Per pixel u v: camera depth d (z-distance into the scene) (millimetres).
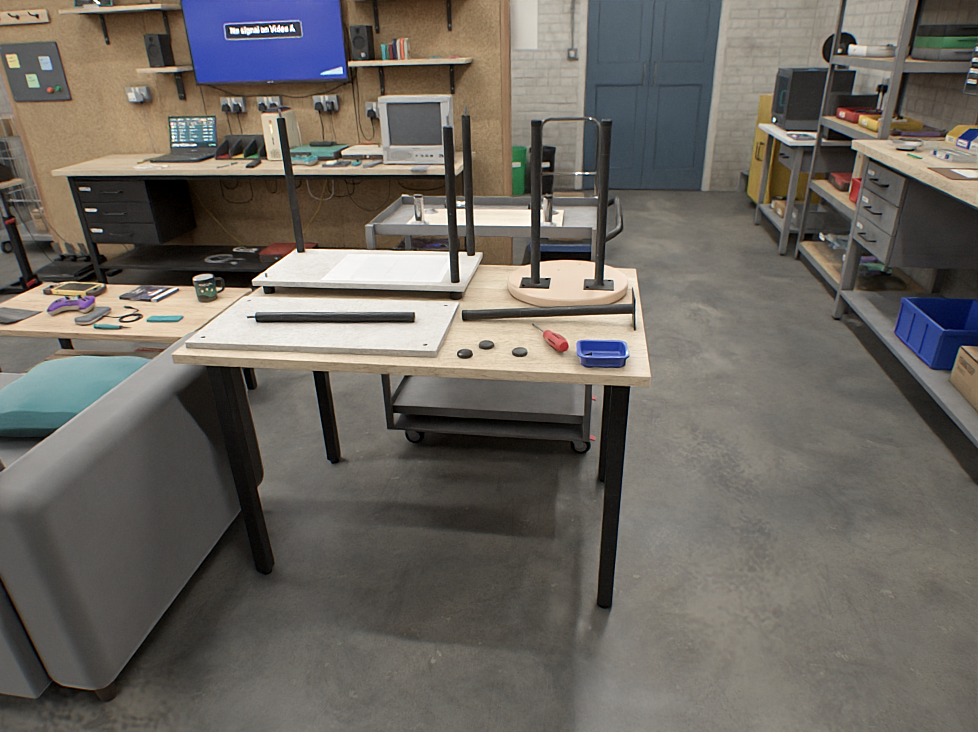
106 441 1411
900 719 1442
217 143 4001
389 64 3590
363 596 1814
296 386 2926
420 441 2484
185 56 3936
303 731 1459
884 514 2059
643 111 6037
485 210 2257
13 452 1655
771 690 1520
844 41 4247
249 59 3799
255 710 1507
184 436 1676
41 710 1512
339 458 2416
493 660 1617
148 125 4112
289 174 1937
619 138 6188
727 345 3195
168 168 3683
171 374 1660
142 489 1522
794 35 5580
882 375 2882
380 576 1881
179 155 3985
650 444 2448
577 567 1894
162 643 1682
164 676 1593
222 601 1808
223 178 3697
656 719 1464
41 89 4148
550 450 2430
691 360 3060
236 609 1781
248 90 3973
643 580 1842
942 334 2484
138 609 1523
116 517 1438
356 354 1484
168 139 4187
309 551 1979
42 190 4485
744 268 4214
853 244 3250
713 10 5591
